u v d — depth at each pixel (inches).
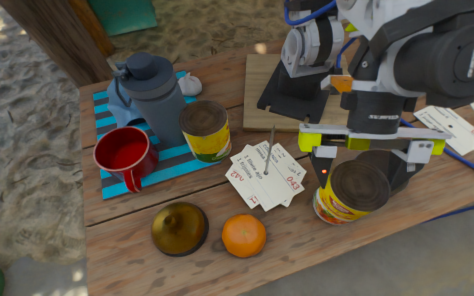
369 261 47.74
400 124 19.04
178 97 14.55
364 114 10.47
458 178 16.52
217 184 16.98
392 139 10.94
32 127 67.69
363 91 10.27
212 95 21.17
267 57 22.72
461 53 6.90
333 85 14.58
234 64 23.16
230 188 16.63
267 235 14.96
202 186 16.79
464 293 44.53
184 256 14.48
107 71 28.71
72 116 69.42
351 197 12.13
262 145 17.26
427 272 46.45
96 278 14.01
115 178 17.13
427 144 10.66
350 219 13.47
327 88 15.92
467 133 18.28
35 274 48.32
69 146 64.31
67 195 56.98
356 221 15.24
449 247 48.61
